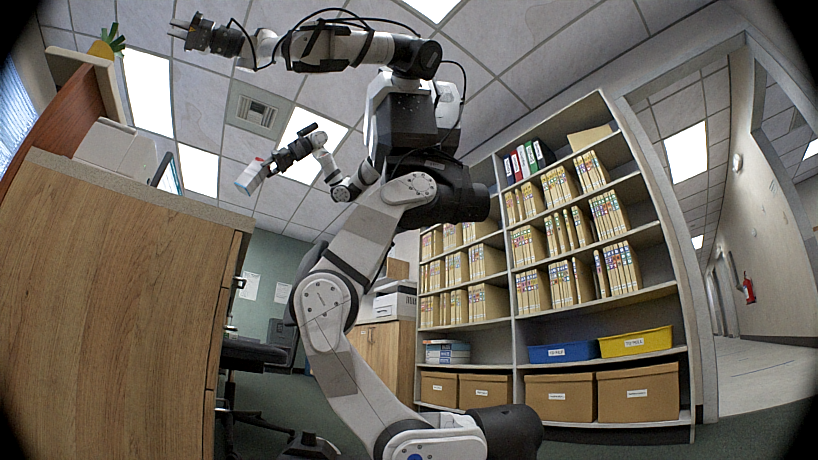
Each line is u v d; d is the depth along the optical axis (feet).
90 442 0.691
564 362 3.778
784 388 1.451
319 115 7.457
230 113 7.088
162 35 4.166
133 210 1.319
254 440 3.072
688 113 5.445
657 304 3.420
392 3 4.457
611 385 2.980
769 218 4.224
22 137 3.151
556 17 4.271
